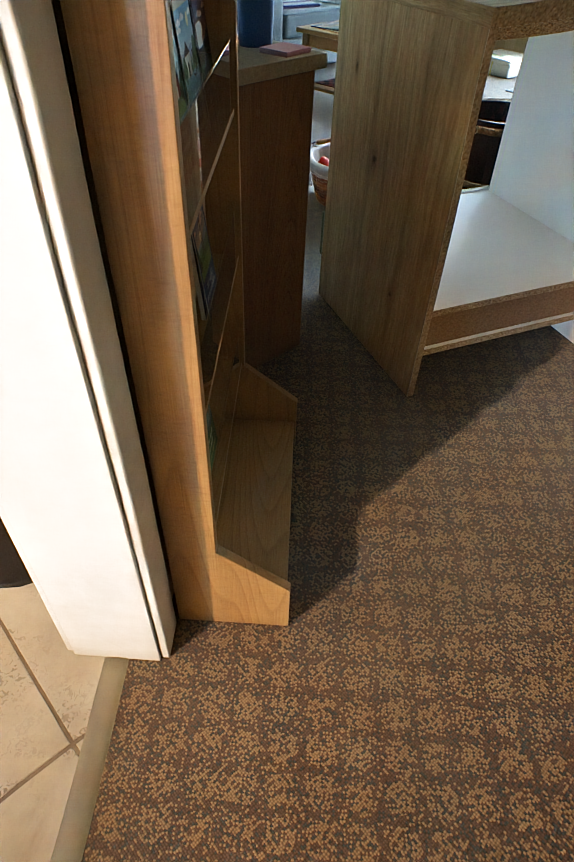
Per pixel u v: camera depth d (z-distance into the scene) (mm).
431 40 1102
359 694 970
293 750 906
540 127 1617
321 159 2304
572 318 1554
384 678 990
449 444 1398
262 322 1530
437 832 826
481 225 1684
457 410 1487
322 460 1358
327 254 1777
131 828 828
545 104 1582
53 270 495
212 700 963
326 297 1859
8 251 485
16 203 455
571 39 1471
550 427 1441
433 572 1141
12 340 549
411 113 1219
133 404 758
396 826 830
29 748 905
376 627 1057
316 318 1797
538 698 962
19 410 613
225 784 871
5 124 414
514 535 1205
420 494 1284
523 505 1262
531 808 848
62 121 454
